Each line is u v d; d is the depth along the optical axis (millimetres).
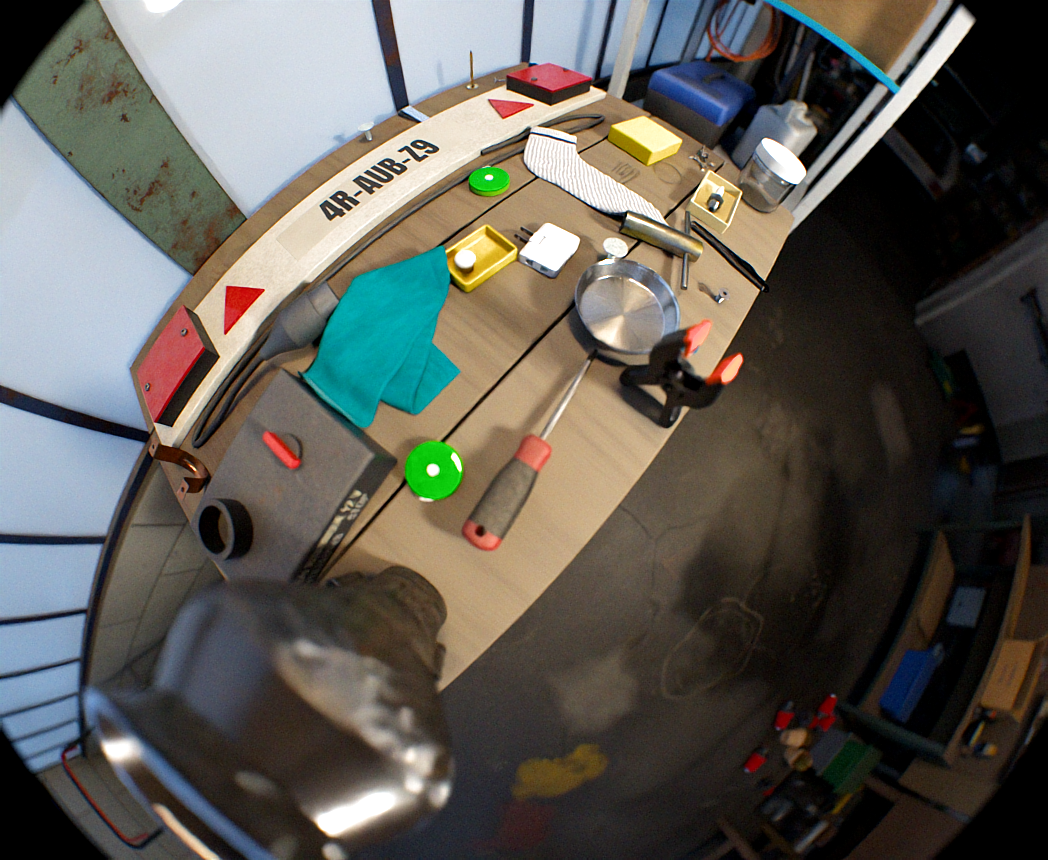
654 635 986
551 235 329
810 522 1086
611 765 855
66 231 110
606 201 358
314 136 372
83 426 261
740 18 681
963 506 1142
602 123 407
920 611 771
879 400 1236
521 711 910
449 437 297
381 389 288
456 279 314
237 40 138
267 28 153
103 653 337
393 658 110
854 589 1022
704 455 1124
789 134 467
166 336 257
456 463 282
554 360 315
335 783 50
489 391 316
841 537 1076
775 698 913
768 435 1153
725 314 338
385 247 335
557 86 367
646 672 954
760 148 302
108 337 262
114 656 389
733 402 1172
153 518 486
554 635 979
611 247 316
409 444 293
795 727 864
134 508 424
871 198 1754
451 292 325
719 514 1082
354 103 372
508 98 394
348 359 297
